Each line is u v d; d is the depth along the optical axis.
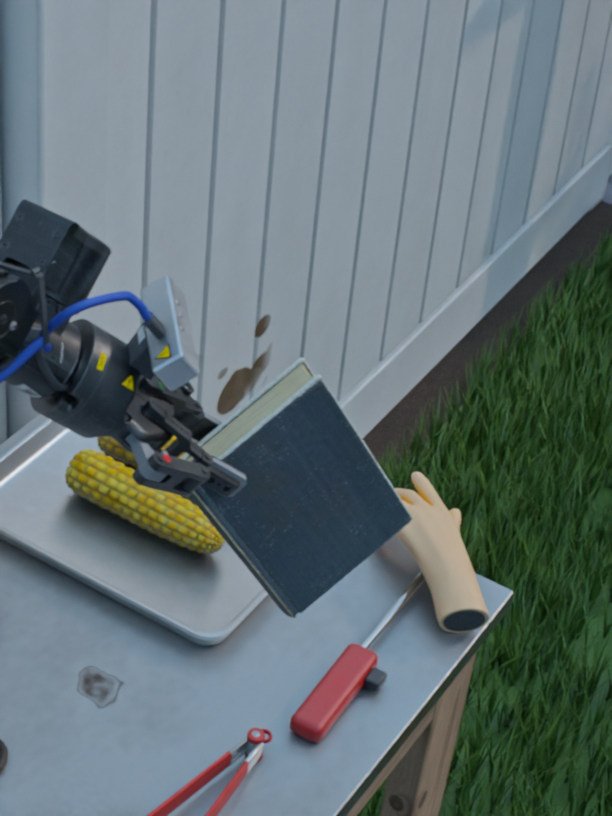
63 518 1.709
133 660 1.560
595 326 3.448
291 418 1.271
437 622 1.605
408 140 2.775
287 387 1.275
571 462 3.144
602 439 3.215
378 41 2.526
